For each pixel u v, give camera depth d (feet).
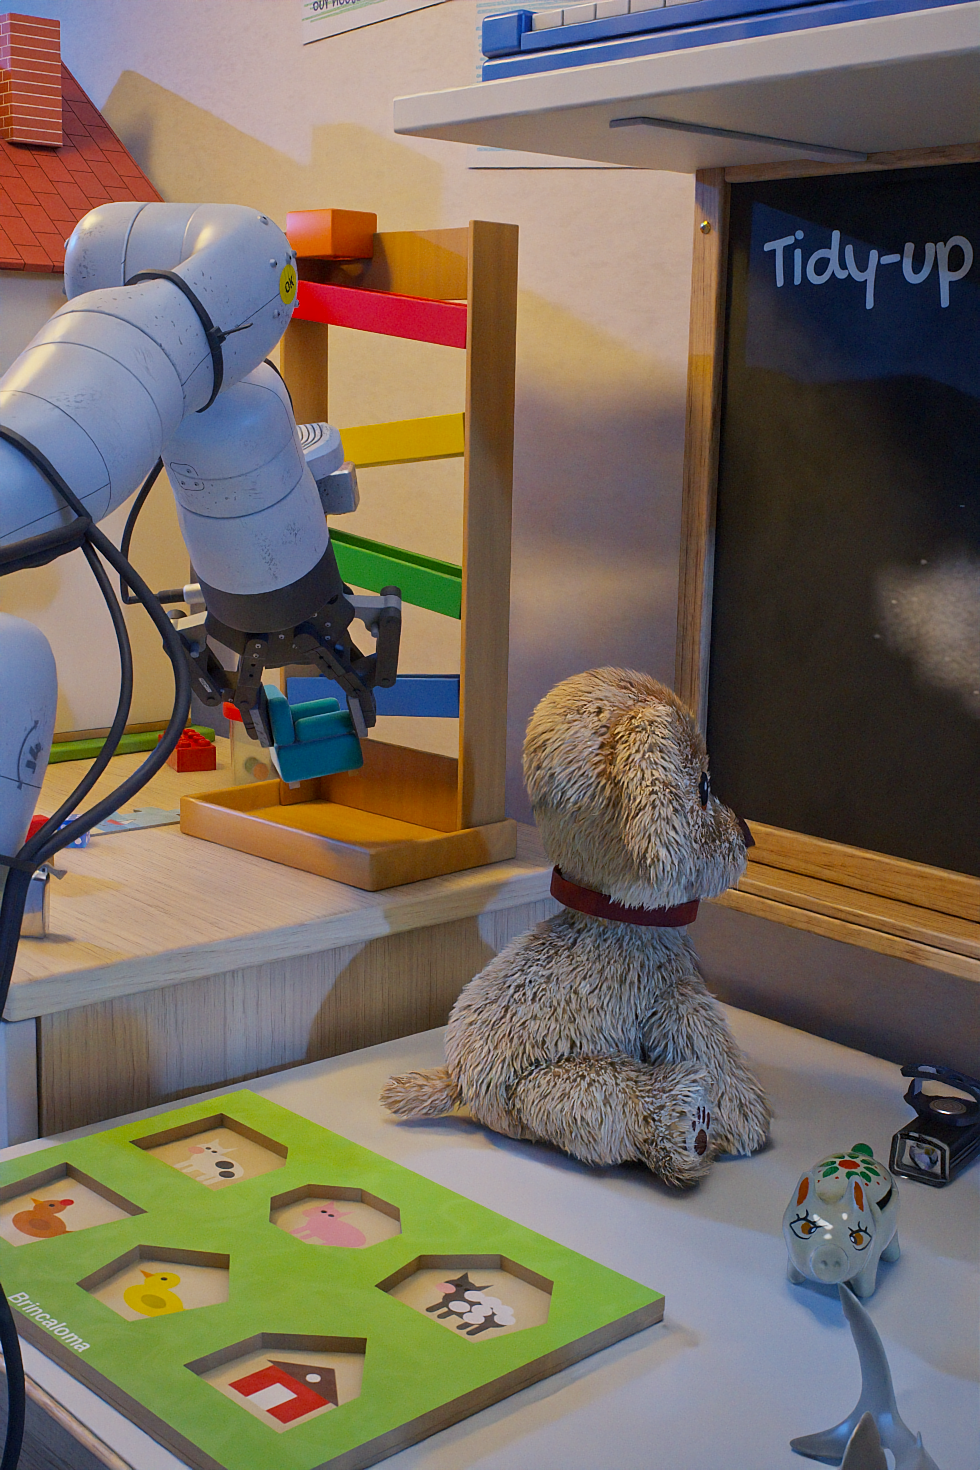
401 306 3.784
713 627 3.802
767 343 3.614
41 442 2.301
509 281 3.694
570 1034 3.013
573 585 4.152
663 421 3.890
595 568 4.093
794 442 3.590
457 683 3.799
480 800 3.858
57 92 4.900
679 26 3.029
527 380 4.195
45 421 2.312
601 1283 2.543
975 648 3.327
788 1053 3.544
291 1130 3.038
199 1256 2.613
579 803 2.934
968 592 3.326
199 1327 2.401
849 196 3.430
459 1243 2.652
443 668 4.535
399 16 4.397
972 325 3.260
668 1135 2.875
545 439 4.170
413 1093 3.129
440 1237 2.670
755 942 3.851
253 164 4.913
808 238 3.512
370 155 4.536
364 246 3.964
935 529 3.365
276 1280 2.531
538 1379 2.352
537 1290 2.567
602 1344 2.433
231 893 3.616
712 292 3.673
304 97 4.713
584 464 4.084
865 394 3.450
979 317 3.248
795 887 3.577
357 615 3.323
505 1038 3.024
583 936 3.062
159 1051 3.303
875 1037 3.637
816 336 3.522
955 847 3.406
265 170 4.875
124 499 2.451
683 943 3.081
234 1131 3.082
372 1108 3.230
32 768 2.011
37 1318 2.414
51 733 2.066
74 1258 2.581
